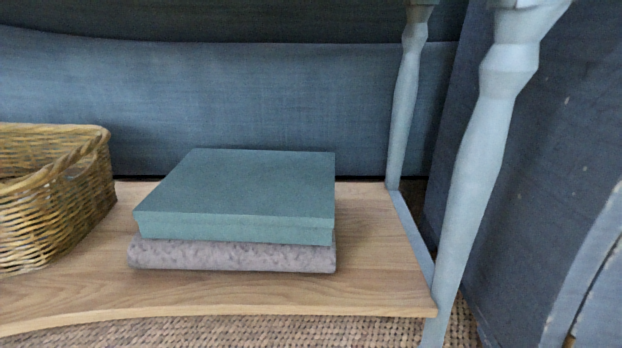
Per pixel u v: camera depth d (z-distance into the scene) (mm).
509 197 512
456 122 687
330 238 506
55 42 787
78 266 572
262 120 857
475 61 618
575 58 410
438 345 538
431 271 557
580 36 409
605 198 372
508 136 515
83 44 786
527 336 495
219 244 525
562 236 420
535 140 459
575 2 424
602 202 375
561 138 419
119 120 861
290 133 872
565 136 414
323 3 756
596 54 389
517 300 506
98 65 797
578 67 405
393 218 684
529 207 470
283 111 843
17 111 858
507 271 523
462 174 394
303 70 798
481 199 400
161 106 843
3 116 863
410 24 622
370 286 525
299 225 496
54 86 822
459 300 730
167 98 832
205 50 783
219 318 686
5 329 497
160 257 527
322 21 779
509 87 339
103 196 679
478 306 611
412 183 1177
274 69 795
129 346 644
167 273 551
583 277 419
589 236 392
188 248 524
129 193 774
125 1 765
